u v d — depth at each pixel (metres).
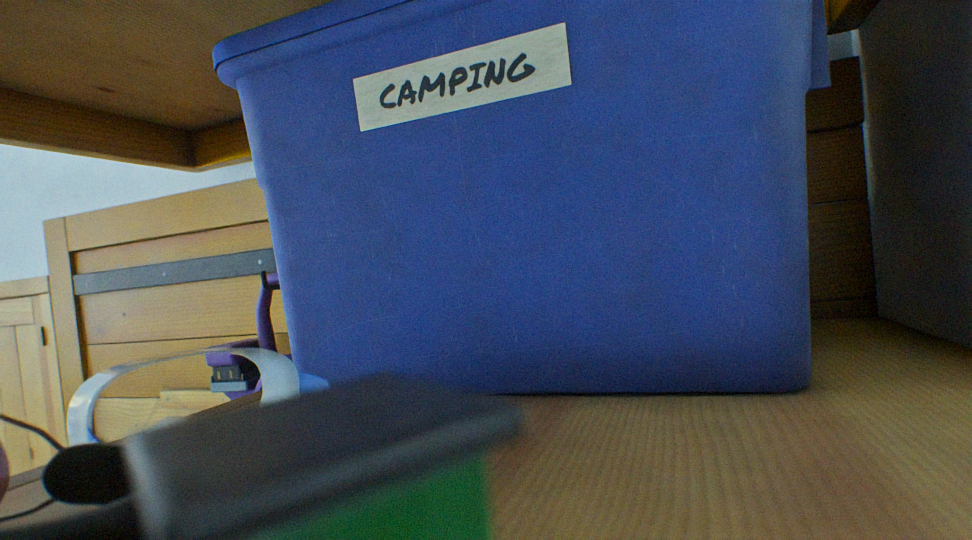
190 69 0.794
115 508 0.226
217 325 1.164
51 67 0.740
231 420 0.112
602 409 0.413
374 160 0.498
